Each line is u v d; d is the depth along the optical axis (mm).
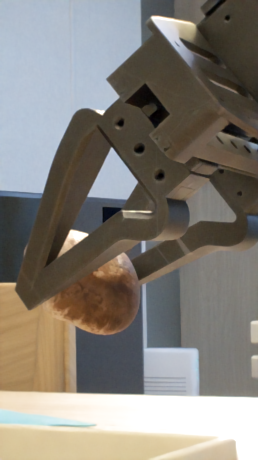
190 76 430
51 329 1163
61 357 1162
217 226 535
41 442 285
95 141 475
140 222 460
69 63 2861
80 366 2368
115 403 803
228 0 492
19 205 2187
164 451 271
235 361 3932
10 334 1206
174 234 467
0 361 1212
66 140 474
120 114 465
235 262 3941
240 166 485
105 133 467
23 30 2682
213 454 256
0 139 2584
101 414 749
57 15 2818
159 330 4065
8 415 726
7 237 2148
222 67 479
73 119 473
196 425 693
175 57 432
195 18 4020
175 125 431
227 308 3948
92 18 2971
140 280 543
